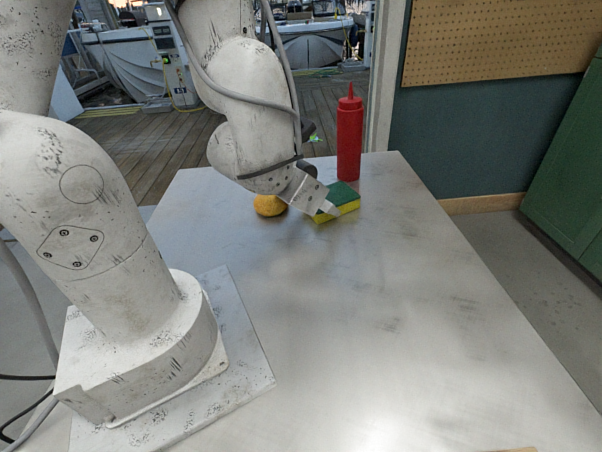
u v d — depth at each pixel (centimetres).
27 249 19.9
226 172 36.6
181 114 364.4
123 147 289.1
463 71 120.7
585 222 122.0
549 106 134.2
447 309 38.6
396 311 38.9
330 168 71.9
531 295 124.0
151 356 26.9
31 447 29.3
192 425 28.8
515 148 146.6
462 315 37.8
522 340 34.6
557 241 135.9
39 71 25.9
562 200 131.7
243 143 30.9
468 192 161.9
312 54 564.5
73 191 18.5
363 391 31.4
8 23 23.3
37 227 18.4
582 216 123.0
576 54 119.3
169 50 345.3
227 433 29.1
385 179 66.0
